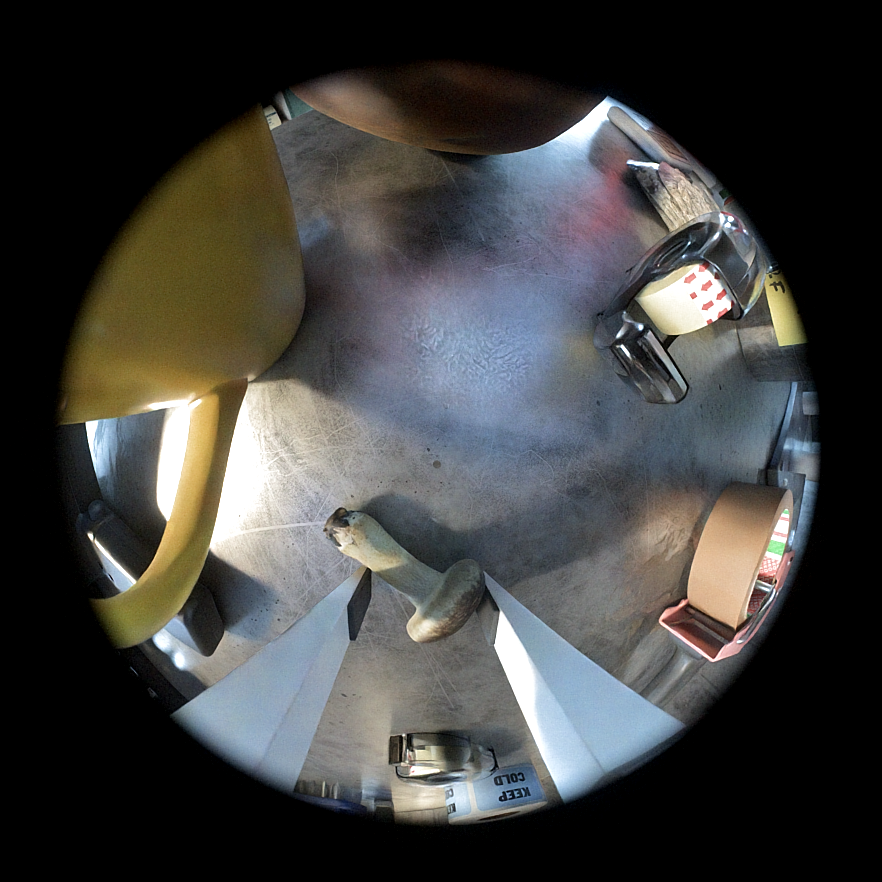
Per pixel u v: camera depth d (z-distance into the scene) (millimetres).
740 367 114
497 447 102
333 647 51
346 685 105
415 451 100
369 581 94
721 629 78
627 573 113
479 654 109
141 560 69
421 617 75
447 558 104
